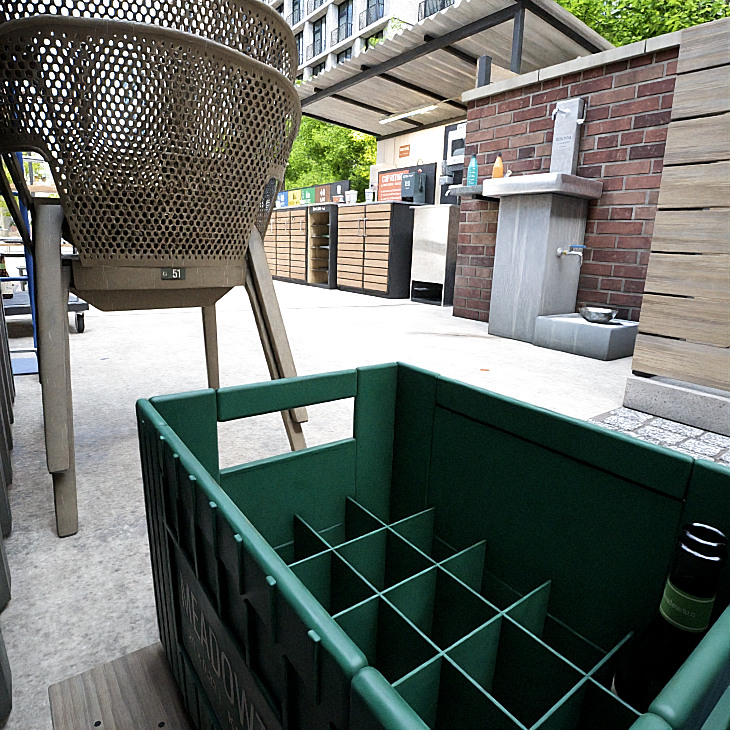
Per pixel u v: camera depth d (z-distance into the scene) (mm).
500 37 4443
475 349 2397
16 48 664
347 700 154
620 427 1368
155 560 405
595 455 375
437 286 4626
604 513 375
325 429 1285
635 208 2424
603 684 345
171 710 398
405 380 556
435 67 5207
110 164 773
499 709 299
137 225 877
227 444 1164
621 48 2341
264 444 1173
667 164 1376
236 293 4615
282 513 508
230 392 442
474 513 491
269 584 190
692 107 1301
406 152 7593
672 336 1421
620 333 2253
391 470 594
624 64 2369
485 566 486
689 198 1339
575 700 315
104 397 1469
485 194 2653
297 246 5743
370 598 393
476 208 3269
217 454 448
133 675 429
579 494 391
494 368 2022
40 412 1320
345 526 567
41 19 644
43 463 1022
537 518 428
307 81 6024
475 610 404
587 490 385
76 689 411
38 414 1304
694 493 319
